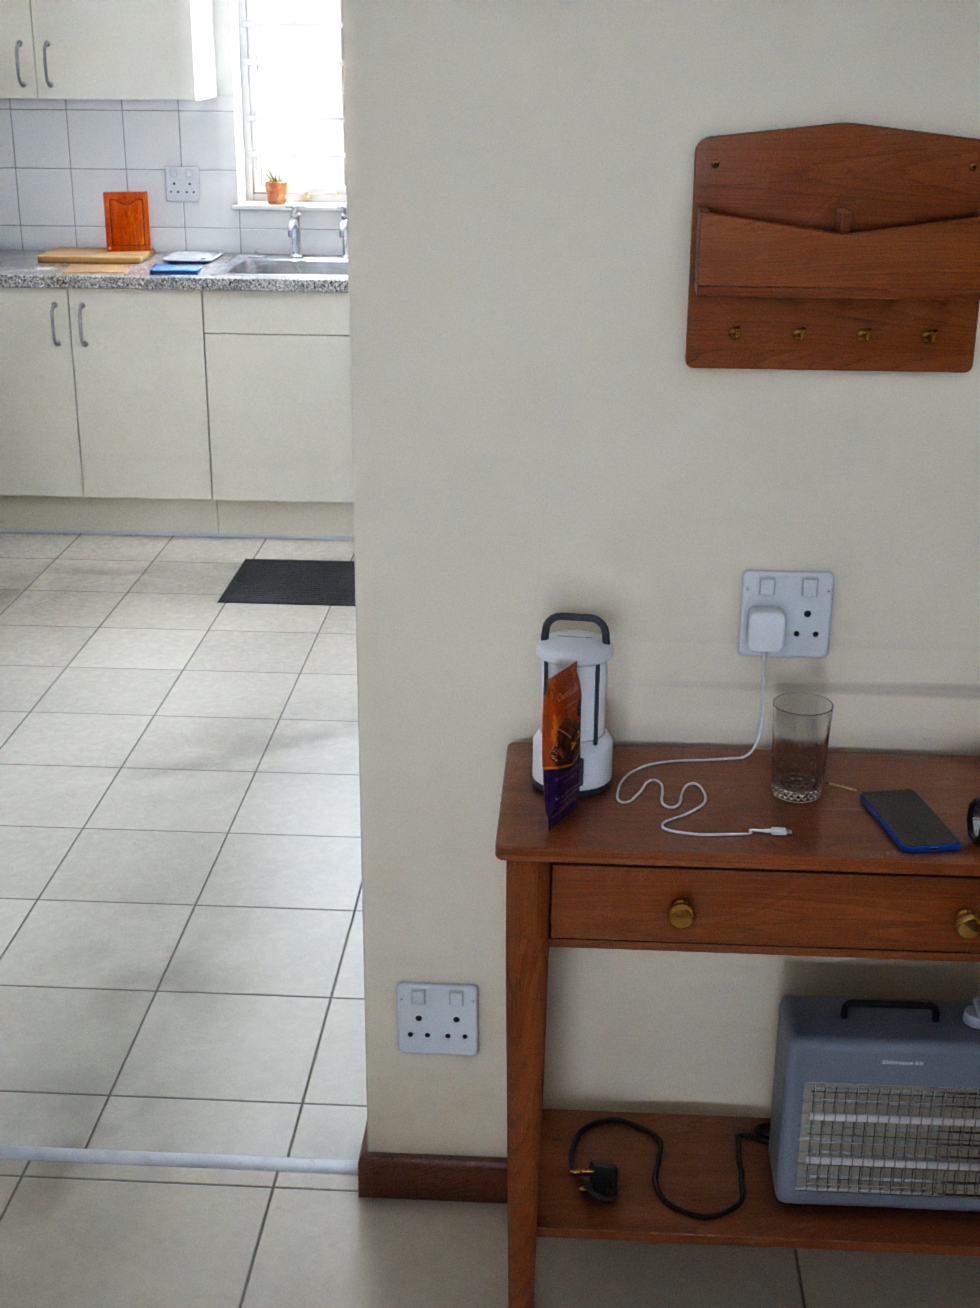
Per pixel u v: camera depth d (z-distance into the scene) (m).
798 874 2.060
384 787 2.401
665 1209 2.307
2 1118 2.816
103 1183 2.661
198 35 5.634
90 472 5.840
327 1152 2.737
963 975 2.450
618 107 2.062
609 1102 2.562
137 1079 2.921
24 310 5.657
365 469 2.240
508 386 2.190
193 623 5.111
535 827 2.095
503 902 2.454
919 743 2.329
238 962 3.284
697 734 2.344
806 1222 2.284
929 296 2.045
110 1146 2.748
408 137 2.089
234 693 4.586
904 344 2.129
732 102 2.053
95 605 5.261
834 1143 2.258
